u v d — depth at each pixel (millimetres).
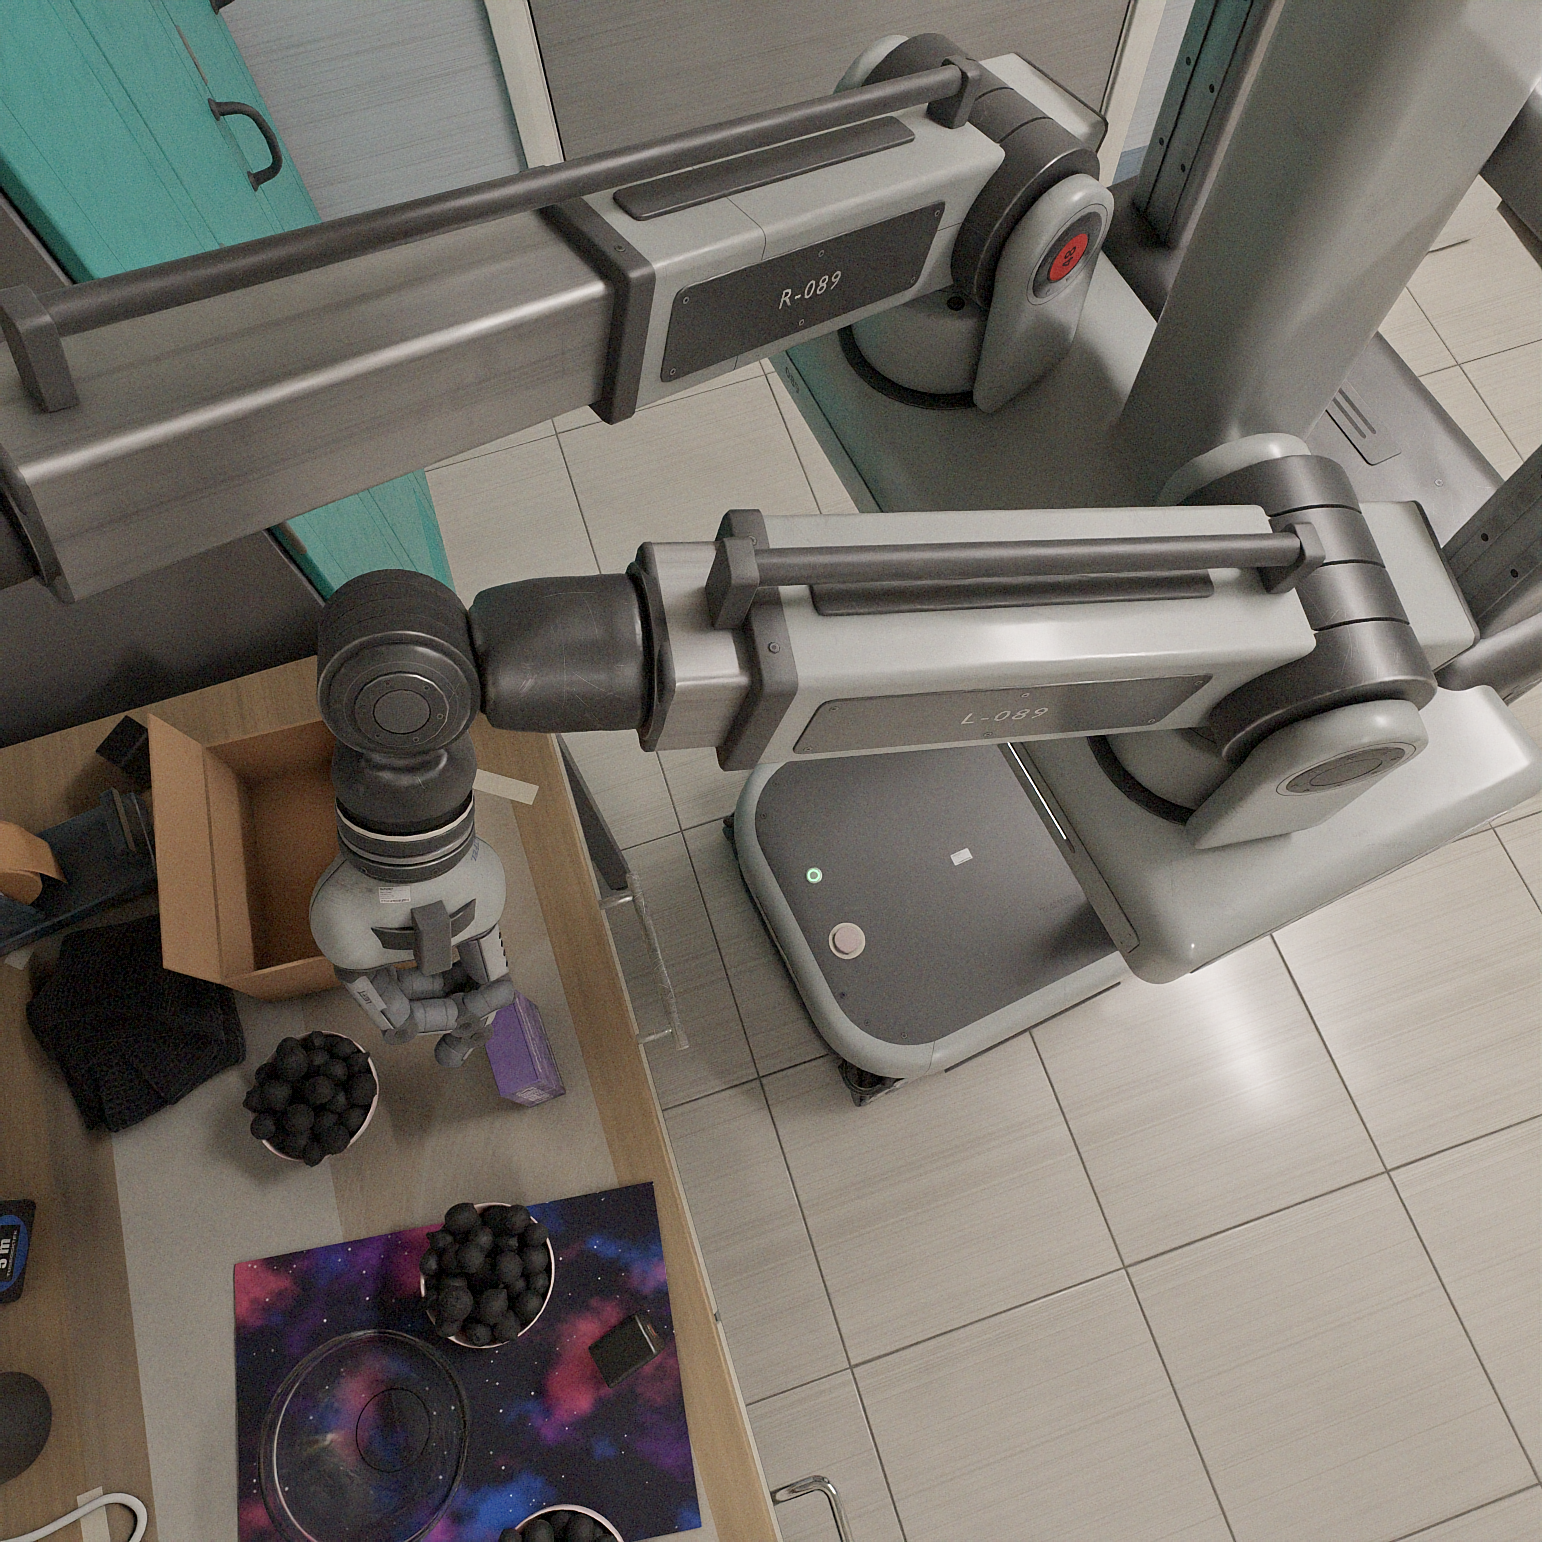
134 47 975
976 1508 1523
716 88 1779
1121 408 807
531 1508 824
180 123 1052
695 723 502
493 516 2084
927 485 789
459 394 511
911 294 693
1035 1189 1660
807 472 2099
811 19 1726
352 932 525
